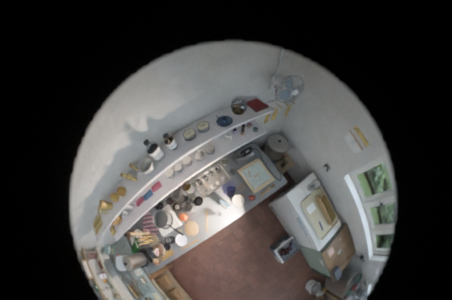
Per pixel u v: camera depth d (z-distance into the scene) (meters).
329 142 1.053
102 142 0.350
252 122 1.088
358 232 1.189
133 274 1.254
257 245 2.205
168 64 0.238
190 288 2.083
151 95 0.368
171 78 0.342
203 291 2.077
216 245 2.204
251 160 1.455
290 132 1.538
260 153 1.468
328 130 0.955
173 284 1.900
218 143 1.053
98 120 0.215
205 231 1.351
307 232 1.414
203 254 2.180
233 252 2.189
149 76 0.244
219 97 0.658
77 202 0.371
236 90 0.656
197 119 0.755
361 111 0.387
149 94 0.353
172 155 0.721
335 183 1.322
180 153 0.722
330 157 1.175
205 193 1.399
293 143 1.644
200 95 0.566
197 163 1.028
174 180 1.009
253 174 1.418
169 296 1.857
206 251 2.188
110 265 1.147
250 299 2.056
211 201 1.392
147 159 0.669
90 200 0.519
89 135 0.220
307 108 0.988
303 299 2.024
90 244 0.778
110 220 0.664
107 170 0.528
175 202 1.317
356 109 0.432
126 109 0.327
